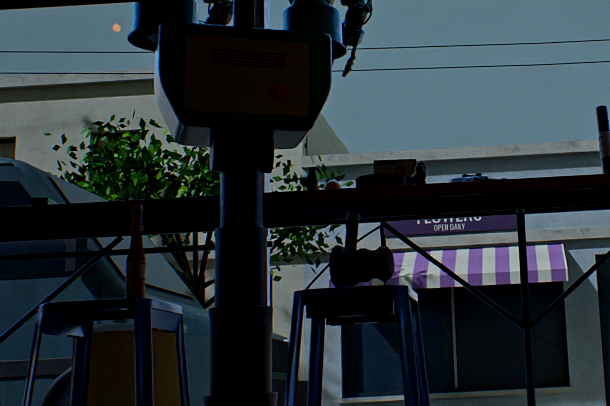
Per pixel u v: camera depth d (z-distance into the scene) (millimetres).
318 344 3017
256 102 2384
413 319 3021
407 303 2753
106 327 5166
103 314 3053
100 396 5101
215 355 2295
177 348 3025
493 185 2995
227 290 2326
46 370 7042
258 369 2294
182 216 3050
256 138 2443
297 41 2455
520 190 3012
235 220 2370
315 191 3008
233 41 2398
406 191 2999
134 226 2897
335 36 2578
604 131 3363
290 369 2709
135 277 2882
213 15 3044
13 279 7208
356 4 3247
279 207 3047
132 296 2868
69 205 3023
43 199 3019
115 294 7161
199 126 2337
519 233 3235
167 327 2910
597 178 2990
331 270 2779
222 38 2390
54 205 3024
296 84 2427
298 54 2446
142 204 3016
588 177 2991
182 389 3005
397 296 2737
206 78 2355
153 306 2784
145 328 2741
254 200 2398
